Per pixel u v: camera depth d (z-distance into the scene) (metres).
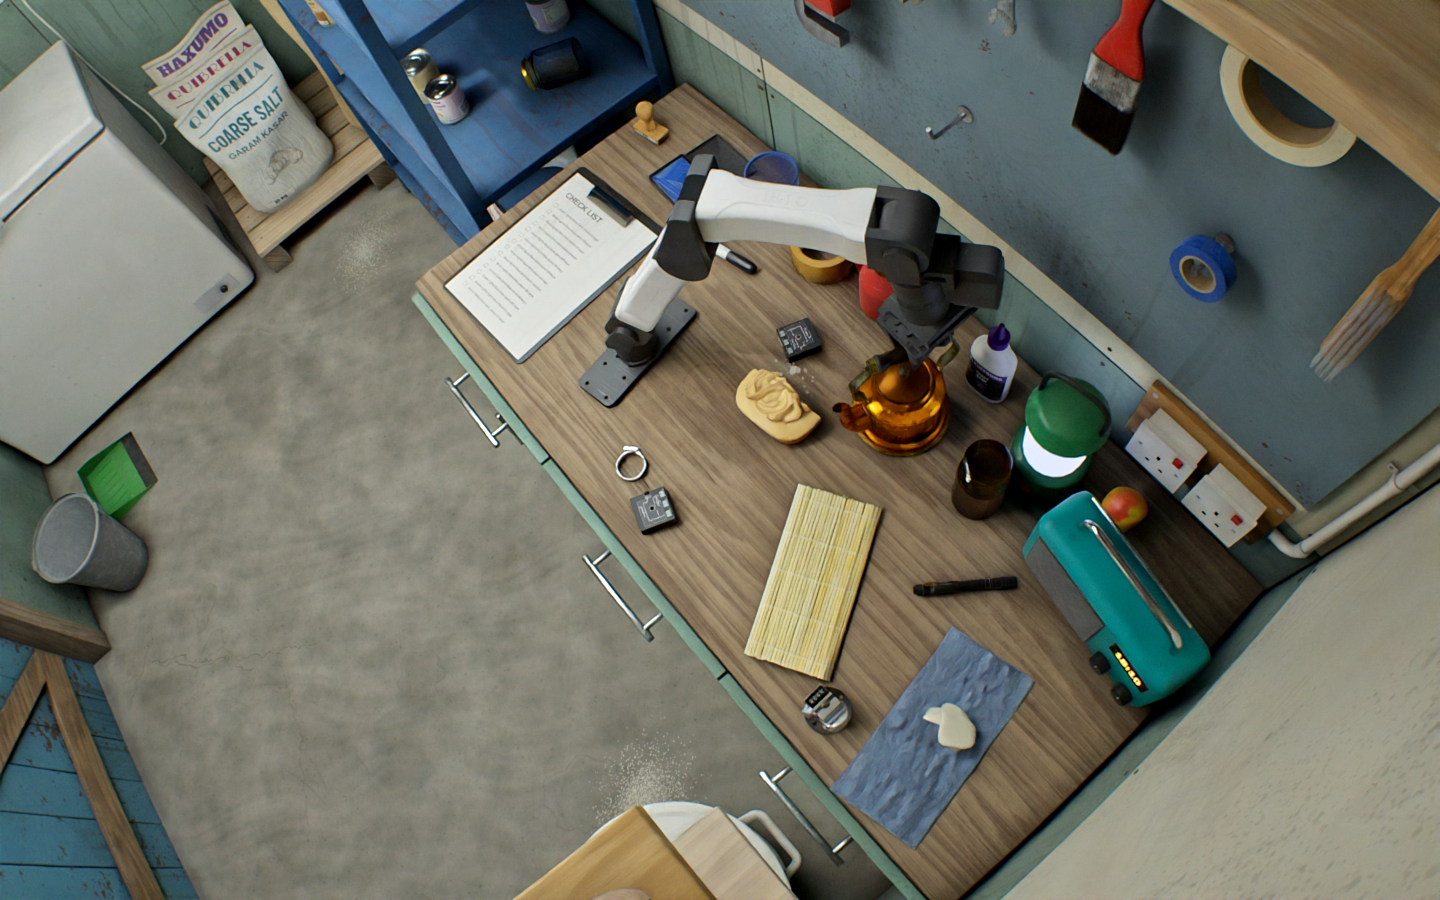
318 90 2.874
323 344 2.572
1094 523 0.983
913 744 1.095
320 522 2.342
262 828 2.035
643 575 1.269
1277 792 0.482
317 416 2.476
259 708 2.162
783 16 1.131
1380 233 0.590
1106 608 0.977
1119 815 0.778
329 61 2.224
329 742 2.099
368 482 2.364
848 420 1.212
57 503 2.218
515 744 2.030
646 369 1.362
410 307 2.566
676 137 1.537
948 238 0.919
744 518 1.252
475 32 1.729
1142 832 0.664
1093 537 1.007
